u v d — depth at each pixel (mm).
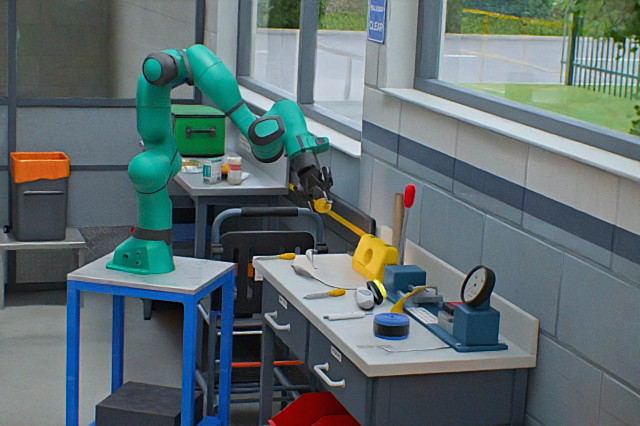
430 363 3214
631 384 2886
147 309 6399
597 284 3021
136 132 6851
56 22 9835
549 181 3234
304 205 5104
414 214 4083
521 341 3341
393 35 4293
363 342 3336
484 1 30437
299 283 3882
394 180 4244
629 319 2890
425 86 4245
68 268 6880
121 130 6825
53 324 6267
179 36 7428
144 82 4150
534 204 3311
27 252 6798
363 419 3263
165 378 5580
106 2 9918
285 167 5279
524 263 3370
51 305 6583
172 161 4225
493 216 3548
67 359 4229
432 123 3938
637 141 3069
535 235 3315
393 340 3365
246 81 6417
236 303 4593
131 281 4131
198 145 5885
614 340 2952
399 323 3360
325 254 4606
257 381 5104
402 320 3374
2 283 6426
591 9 11131
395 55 4309
